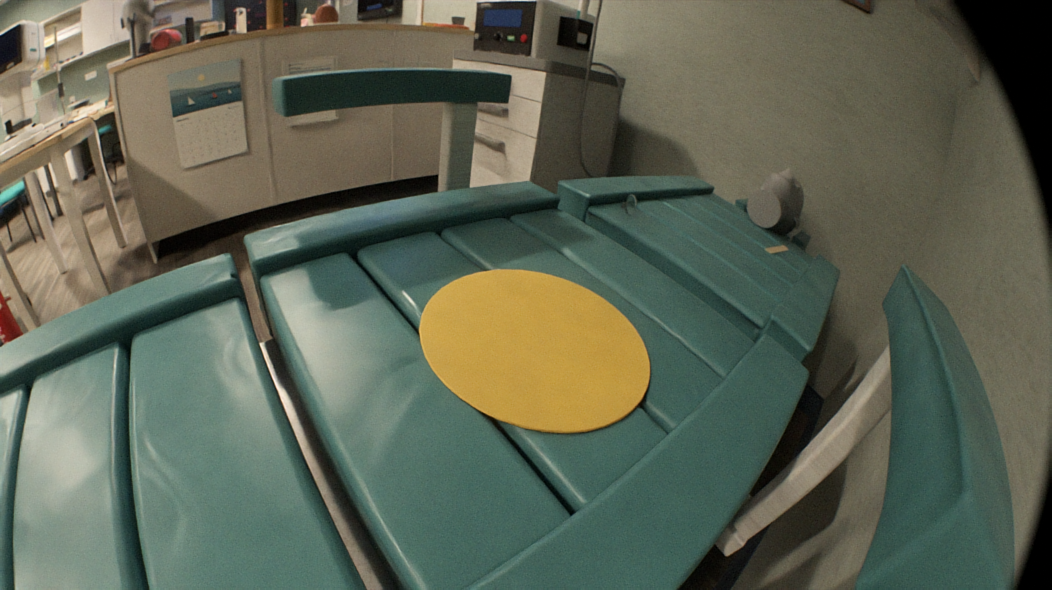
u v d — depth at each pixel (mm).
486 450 265
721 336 379
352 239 448
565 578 183
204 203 1469
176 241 1628
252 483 238
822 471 222
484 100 518
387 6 2214
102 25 1974
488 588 180
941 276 279
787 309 413
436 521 225
